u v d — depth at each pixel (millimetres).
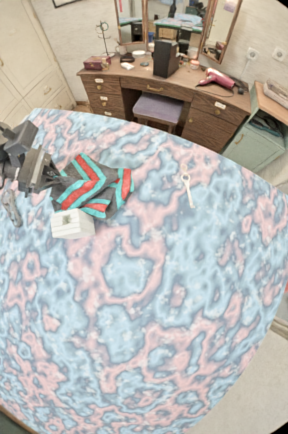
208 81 611
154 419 219
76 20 547
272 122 732
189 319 310
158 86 728
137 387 265
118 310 329
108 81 801
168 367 278
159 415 224
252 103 644
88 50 846
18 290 353
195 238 354
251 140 812
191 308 316
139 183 397
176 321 311
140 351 298
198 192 380
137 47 747
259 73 541
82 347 307
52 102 1267
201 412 211
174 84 658
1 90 698
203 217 364
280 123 729
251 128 726
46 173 278
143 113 985
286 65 367
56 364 293
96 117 468
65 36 700
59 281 354
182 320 311
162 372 275
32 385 265
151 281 340
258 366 299
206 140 998
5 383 257
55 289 349
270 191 363
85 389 267
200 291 324
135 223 374
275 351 285
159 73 652
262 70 508
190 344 292
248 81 646
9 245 387
